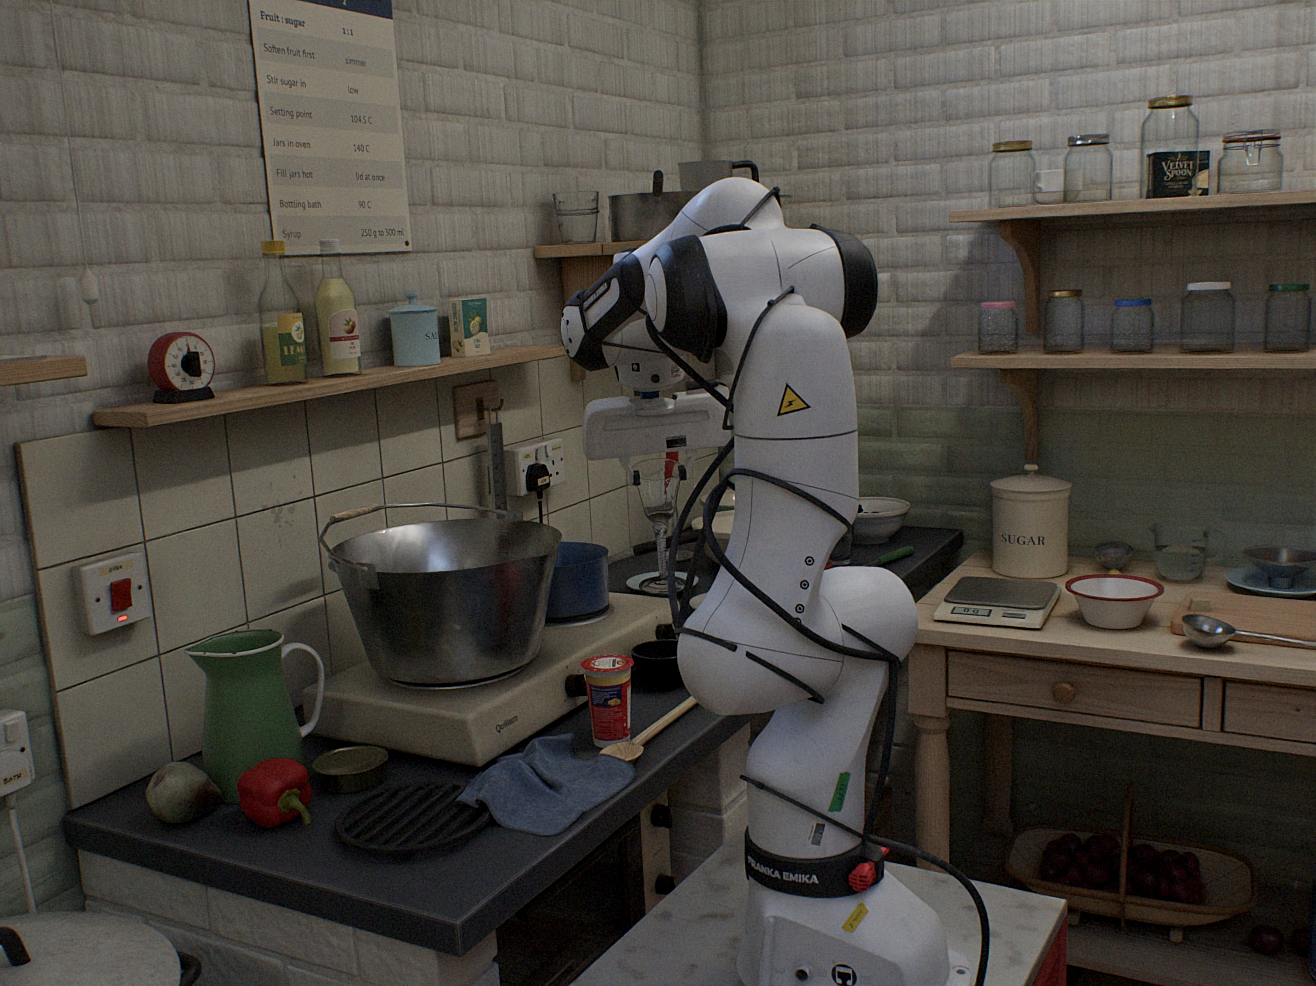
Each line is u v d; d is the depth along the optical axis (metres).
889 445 2.844
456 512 2.164
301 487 1.840
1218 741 2.049
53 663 1.500
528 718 1.670
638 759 1.613
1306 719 1.978
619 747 1.622
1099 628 2.183
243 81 1.720
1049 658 2.158
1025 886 2.566
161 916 1.490
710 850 1.897
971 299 2.693
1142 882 2.364
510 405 2.287
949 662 2.248
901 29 2.654
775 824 1.148
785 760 1.144
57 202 1.487
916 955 1.125
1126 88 2.466
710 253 1.125
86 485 1.526
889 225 2.750
